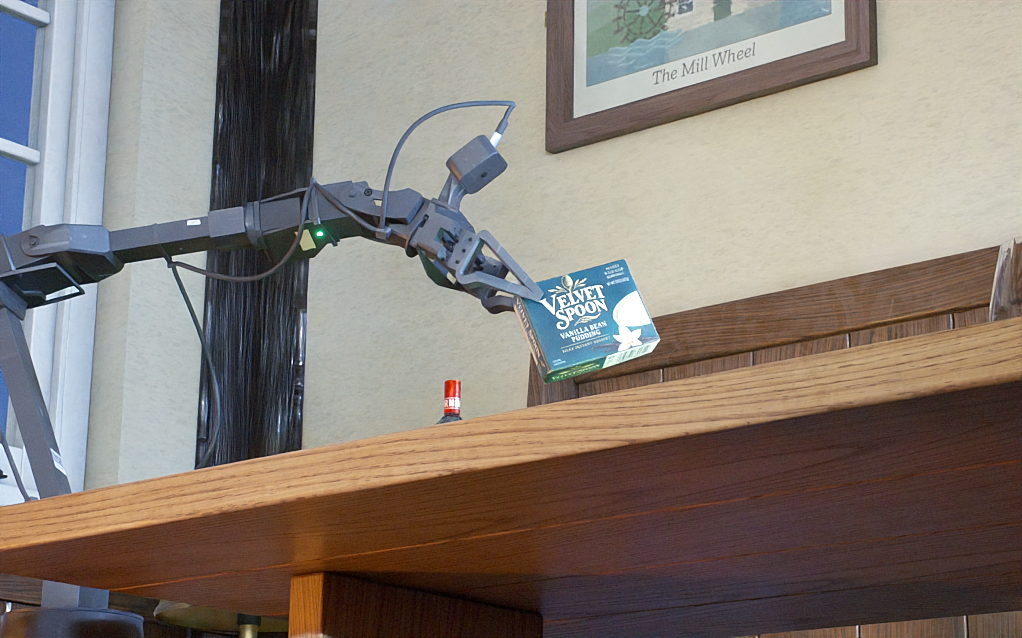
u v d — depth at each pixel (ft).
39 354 10.680
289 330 11.168
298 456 5.037
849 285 8.919
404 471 4.817
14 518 5.637
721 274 9.566
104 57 11.234
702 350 9.313
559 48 10.388
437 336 10.559
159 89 11.167
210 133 11.389
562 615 6.571
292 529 5.343
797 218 9.377
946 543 5.393
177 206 11.124
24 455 10.513
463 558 5.691
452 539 5.463
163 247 7.021
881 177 9.156
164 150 11.121
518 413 4.645
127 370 10.692
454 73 10.879
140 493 5.354
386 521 5.236
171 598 6.346
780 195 9.460
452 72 10.890
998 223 8.761
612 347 6.664
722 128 9.740
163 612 10.024
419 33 11.100
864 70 9.330
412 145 10.956
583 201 10.161
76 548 5.607
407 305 10.733
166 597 6.329
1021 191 8.729
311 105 11.466
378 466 4.870
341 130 11.308
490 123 10.648
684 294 9.669
